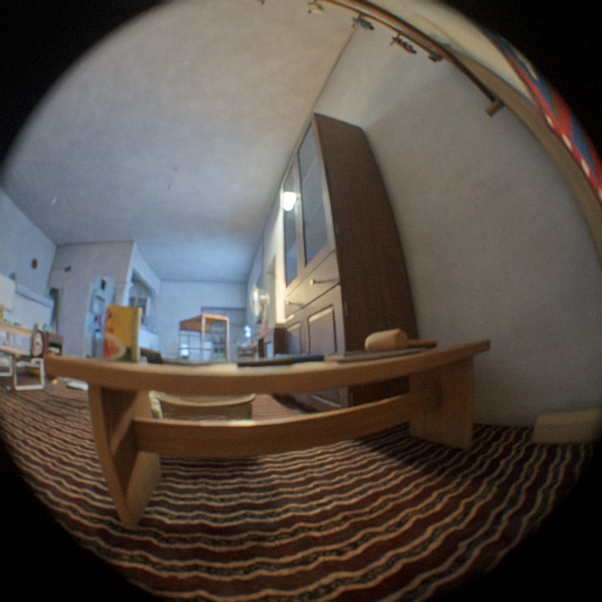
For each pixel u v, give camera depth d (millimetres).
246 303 8699
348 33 1027
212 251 6000
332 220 853
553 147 179
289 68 1536
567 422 171
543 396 313
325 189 914
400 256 931
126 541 102
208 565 121
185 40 871
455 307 692
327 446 629
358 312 784
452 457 380
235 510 282
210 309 8753
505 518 104
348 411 433
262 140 2657
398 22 169
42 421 308
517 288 449
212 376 257
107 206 3187
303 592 90
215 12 618
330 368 311
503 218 474
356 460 502
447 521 172
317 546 188
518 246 435
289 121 2356
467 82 400
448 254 721
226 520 245
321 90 1866
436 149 692
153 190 3220
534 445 236
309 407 1153
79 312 3771
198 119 2075
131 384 216
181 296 7900
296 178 1361
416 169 831
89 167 2072
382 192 1017
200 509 263
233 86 1694
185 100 1715
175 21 561
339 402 751
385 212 978
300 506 308
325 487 379
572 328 257
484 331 565
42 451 174
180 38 819
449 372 508
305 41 1168
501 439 352
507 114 318
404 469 399
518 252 438
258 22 868
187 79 1418
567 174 171
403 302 869
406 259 953
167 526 184
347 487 368
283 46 1226
